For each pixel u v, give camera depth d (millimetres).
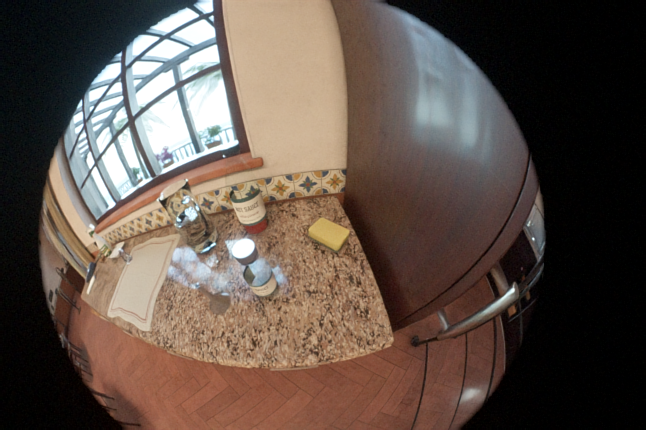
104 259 520
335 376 757
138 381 525
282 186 535
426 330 796
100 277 411
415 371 604
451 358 518
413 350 730
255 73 248
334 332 260
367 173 342
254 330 279
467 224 98
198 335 270
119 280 390
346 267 355
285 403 649
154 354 825
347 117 362
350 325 264
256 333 275
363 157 339
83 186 329
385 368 710
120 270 432
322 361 228
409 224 222
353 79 227
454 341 608
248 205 384
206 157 512
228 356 241
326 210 504
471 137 56
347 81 255
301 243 422
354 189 449
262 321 292
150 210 522
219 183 500
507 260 429
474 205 83
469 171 78
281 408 620
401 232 250
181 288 359
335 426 464
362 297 299
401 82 111
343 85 283
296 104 334
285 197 570
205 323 291
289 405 636
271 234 459
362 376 715
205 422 450
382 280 342
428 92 79
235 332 277
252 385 754
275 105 332
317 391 697
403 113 149
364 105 244
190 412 489
